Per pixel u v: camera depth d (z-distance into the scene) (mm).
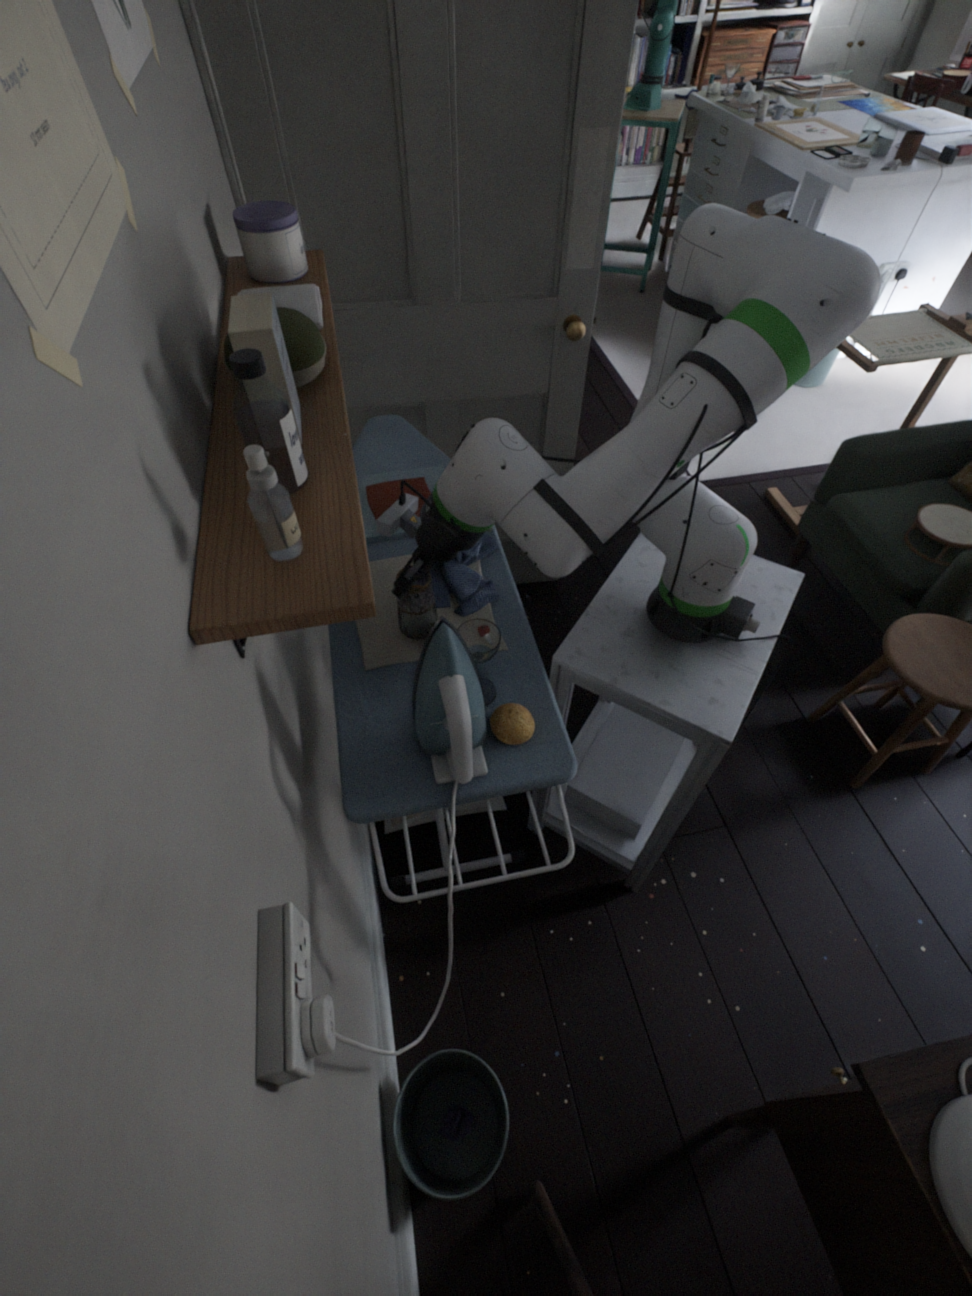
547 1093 1443
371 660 1140
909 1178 798
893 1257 895
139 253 616
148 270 636
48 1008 291
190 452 673
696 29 4797
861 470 2131
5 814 281
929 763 1914
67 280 439
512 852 1774
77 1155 297
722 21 5037
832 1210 1027
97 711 378
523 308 1642
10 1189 254
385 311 1605
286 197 1393
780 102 3413
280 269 1031
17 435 343
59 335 412
